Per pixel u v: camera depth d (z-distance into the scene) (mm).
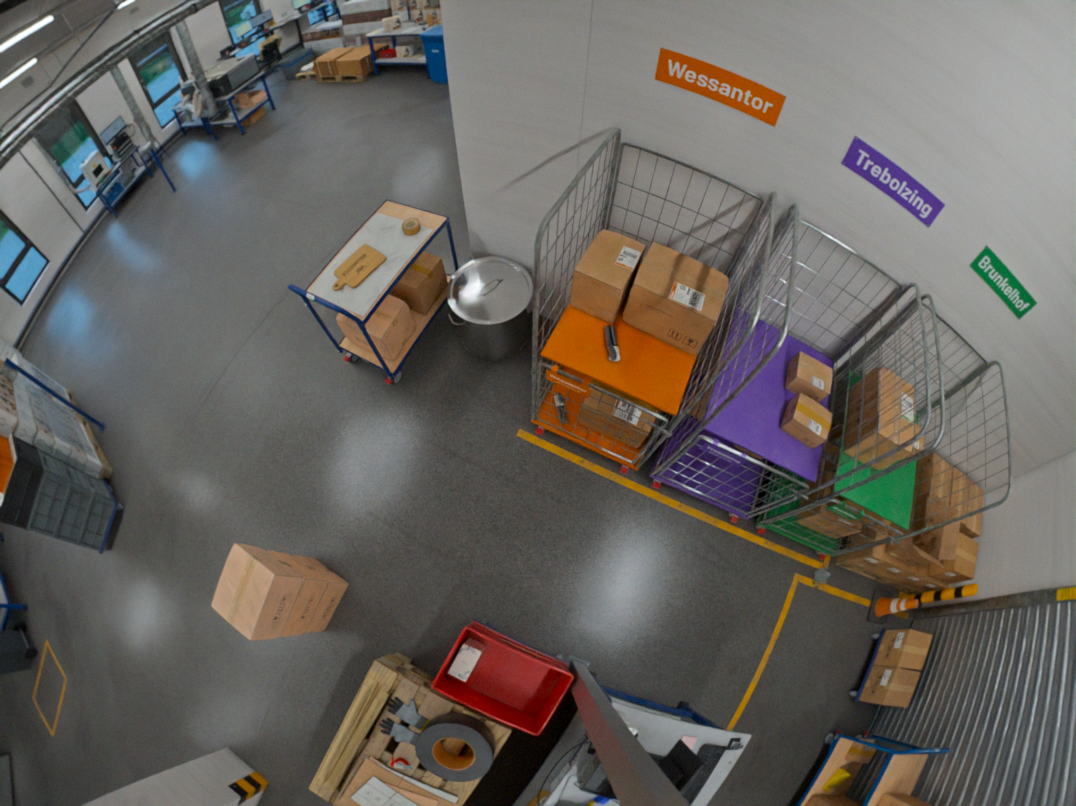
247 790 1359
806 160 1262
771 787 1671
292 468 2689
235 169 4286
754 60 1022
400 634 2276
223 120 4592
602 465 2748
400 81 5021
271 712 1920
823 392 1800
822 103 1008
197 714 1762
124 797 585
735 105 1236
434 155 4072
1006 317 1007
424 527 2566
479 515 2607
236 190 4054
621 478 2713
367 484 2667
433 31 4075
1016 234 724
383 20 4212
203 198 4075
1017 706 635
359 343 2774
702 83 1224
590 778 1143
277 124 4737
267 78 5904
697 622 2318
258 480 2639
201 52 4268
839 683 2002
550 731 2030
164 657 1926
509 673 2057
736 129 1331
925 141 814
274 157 4296
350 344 2843
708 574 2446
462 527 2574
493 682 2030
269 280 3384
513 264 2756
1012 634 951
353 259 2344
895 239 1256
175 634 2044
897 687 1547
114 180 4159
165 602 2145
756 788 1690
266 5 4765
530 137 1852
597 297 1942
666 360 1984
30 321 3268
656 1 984
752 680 2113
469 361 3042
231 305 3280
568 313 2081
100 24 917
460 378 2987
